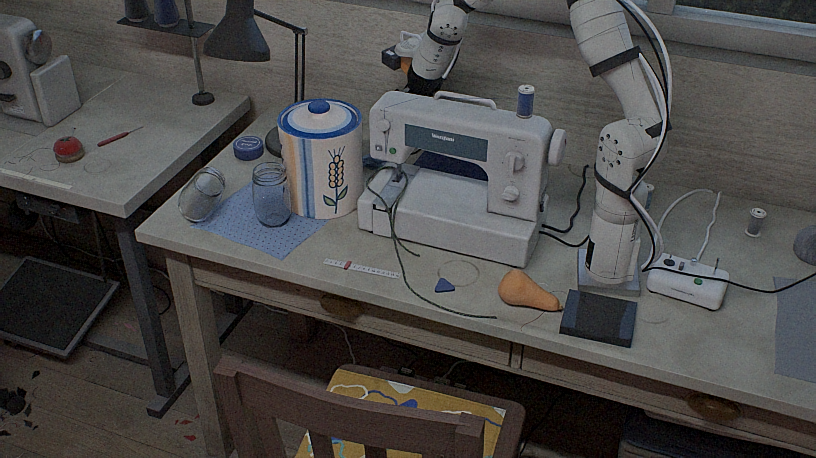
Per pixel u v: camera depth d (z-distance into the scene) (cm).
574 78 194.2
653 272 161.8
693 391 153.3
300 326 255.9
